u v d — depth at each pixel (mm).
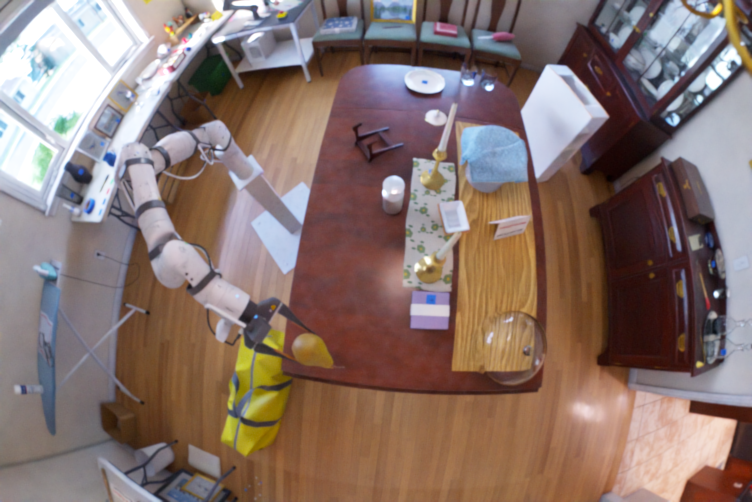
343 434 1385
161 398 1436
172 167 1786
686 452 932
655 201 999
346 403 1441
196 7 1547
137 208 392
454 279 866
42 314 748
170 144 554
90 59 875
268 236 1730
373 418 1410
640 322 1069
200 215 1821
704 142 705
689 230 758
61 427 734
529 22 1617
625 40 955
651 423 1165
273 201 1310
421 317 810
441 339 816
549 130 1356
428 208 936
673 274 849
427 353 806
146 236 394
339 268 892
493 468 1262
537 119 1421
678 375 855
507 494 1186
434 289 859
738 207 507
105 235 1463
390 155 1004
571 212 1710
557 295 1553
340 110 1083
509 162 756
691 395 685
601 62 1262
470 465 1284
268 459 1333
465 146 873
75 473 578
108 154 1068
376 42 1750
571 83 1139
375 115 1066
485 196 942
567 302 1535
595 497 1048
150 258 401
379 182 972
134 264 1741
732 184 534
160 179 1667
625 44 973
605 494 1028
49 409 581
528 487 1184
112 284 1561
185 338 1566
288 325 846
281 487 1270
